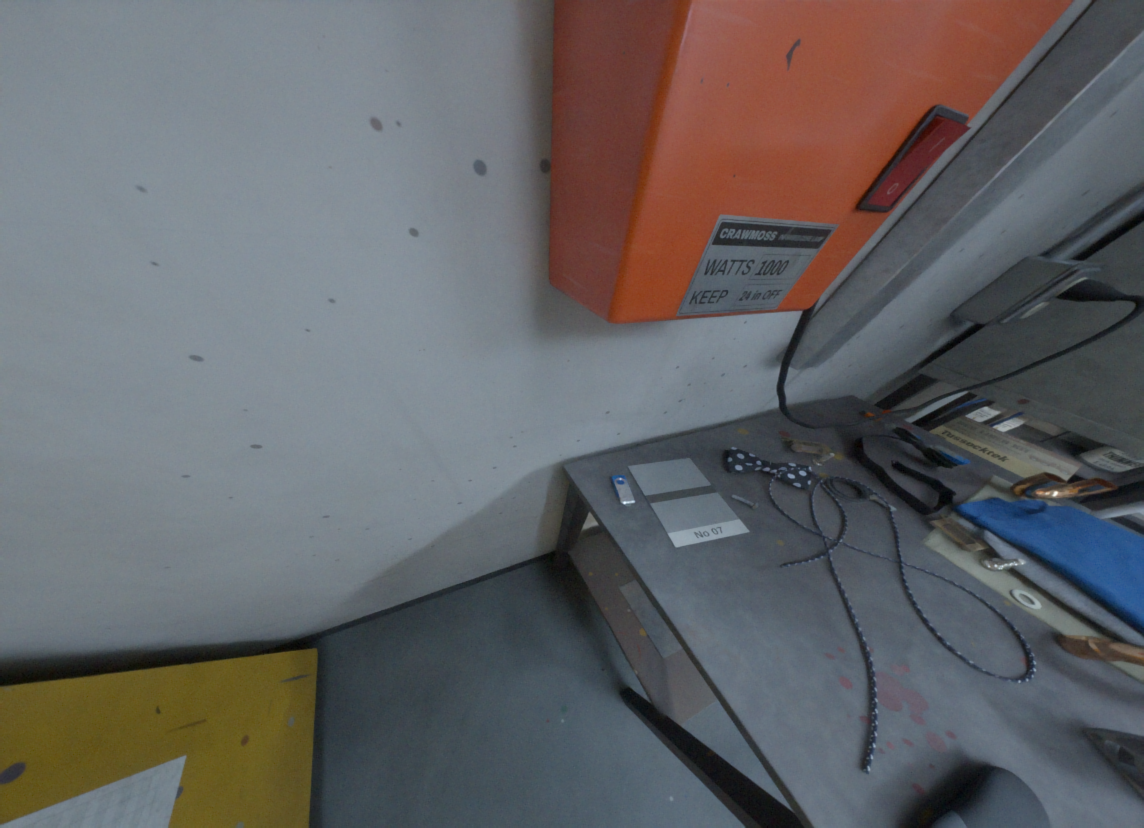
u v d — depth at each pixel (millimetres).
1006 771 205
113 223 113
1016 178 222
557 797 665
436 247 156
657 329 269
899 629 280
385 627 877
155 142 101
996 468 479
